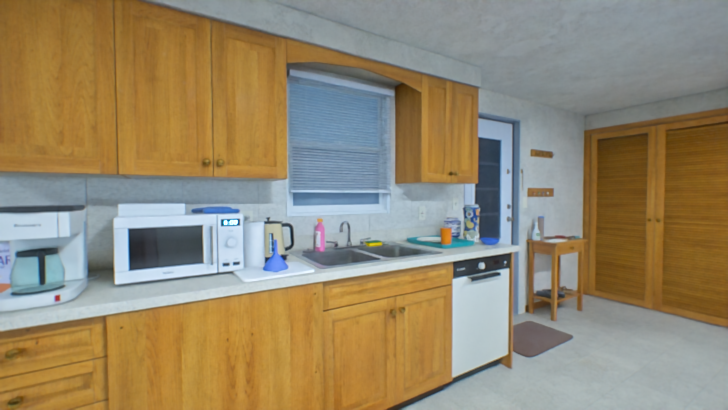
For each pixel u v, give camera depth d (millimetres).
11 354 950
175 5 1407
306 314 1438
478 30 1923
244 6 1557
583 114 3931
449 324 1958
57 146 1237
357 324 1615
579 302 3437
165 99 1418
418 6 1677
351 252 2097
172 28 1429
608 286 3801
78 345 1060
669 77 2704
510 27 1890
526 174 3371
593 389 2053
